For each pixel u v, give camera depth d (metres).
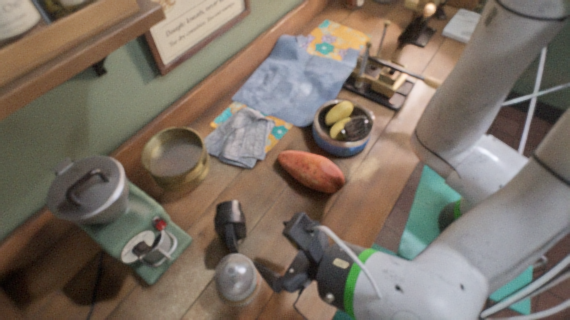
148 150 0.756
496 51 0.435
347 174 0.832
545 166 0.358
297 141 0.898
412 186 1.809
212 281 0.675
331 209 0.773
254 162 0.843
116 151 0.763
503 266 0.398
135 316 0.636
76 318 0.635
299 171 0.765
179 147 0.783
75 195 0.485
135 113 0.773
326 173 0.737
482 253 0.407
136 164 0.828
